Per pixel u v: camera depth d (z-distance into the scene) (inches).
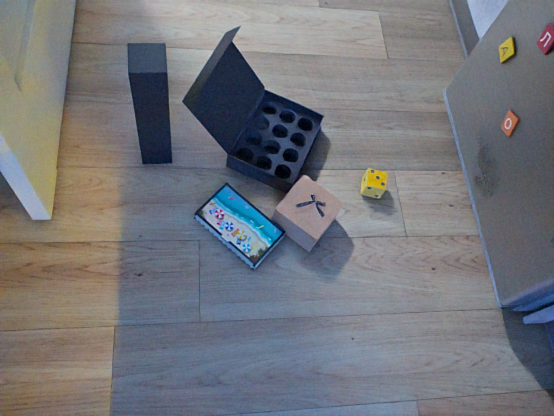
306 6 62.39
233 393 42.11
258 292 46.09
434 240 51.35
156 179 49.22
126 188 48.32
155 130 44.68
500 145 45.40
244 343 43.97
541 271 40.18
